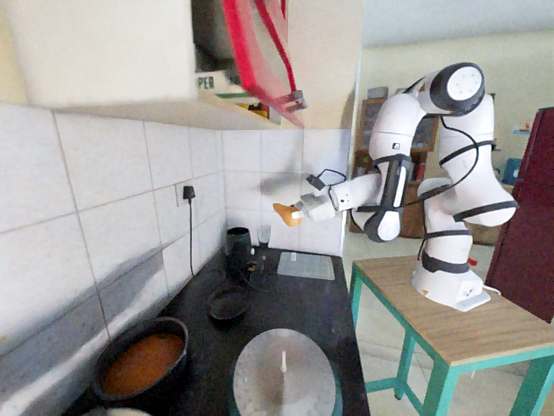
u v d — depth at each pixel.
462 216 0.562
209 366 0.500
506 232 1.565
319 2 0.774
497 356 0.498
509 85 2.682
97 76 0.297
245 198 1.042
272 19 0.496
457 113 0.535
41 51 0.310
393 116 0.553
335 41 0.792
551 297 1.238
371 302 1.821
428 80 0.523
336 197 0.622
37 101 0.336
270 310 0.667
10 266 0.330
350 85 0.815
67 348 0.415
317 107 0.863
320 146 0.893
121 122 0.498
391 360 1.335
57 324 0.396
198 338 0.571
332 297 0.724
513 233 1.500
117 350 0.494
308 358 0.452
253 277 0.831
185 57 0.259
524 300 1.394
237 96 0.355
